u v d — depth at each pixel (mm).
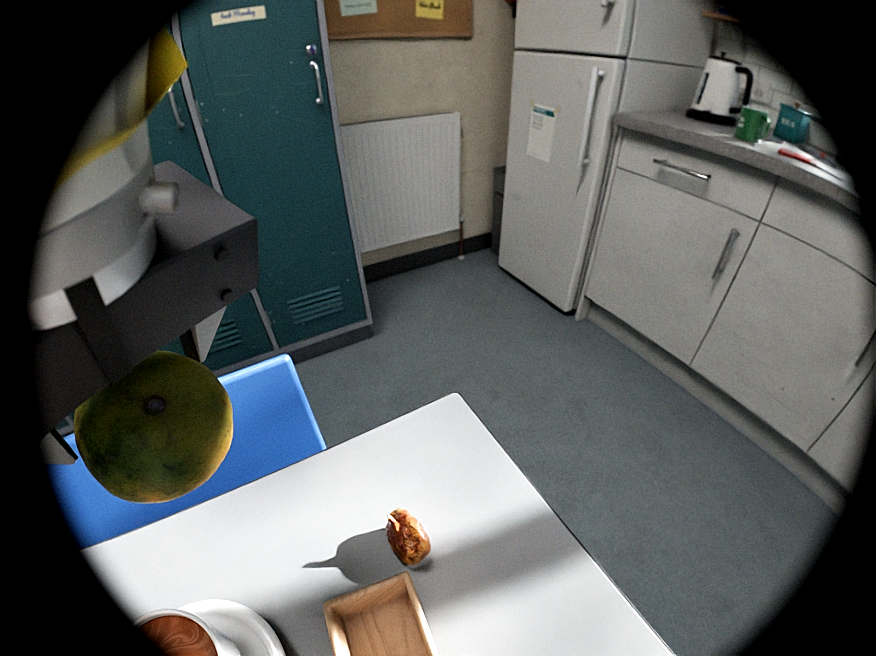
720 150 957
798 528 984
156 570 306
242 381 420
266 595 300
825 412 943
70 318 95
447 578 316
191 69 831
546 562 326
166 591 292
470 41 1609
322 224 1266
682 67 1265
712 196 1060
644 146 1194
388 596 290
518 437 1287
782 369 1034
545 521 355
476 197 2131
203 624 218
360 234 1839
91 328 103
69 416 1120
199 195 149
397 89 1582
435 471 398
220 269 149
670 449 1238
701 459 1202
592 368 1545
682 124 1095
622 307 1523
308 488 381
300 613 291
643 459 1212
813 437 992
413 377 1508
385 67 1503
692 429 1299
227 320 1271
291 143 1072
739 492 1101
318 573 317
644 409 1375
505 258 2044
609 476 1169
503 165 2101
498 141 1995
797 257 906
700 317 1233
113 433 147
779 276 966
